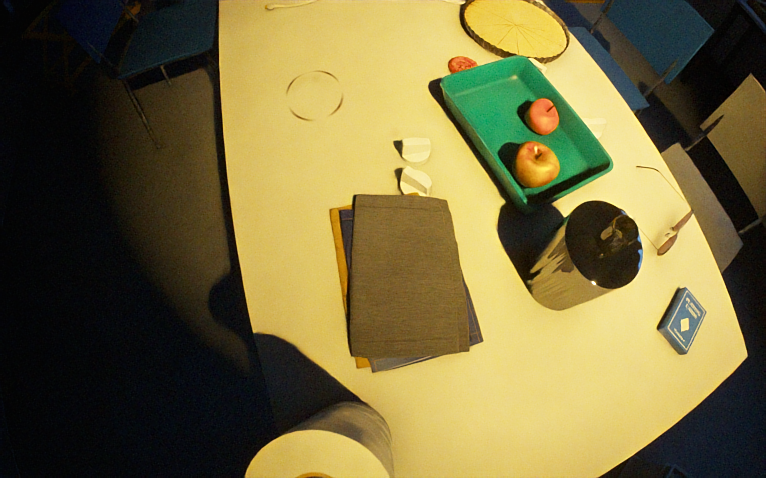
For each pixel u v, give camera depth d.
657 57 0.925
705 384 0.422
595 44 1.112
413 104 0.615
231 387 1.096
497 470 0.397
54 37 1.291
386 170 0.562
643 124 1.551
